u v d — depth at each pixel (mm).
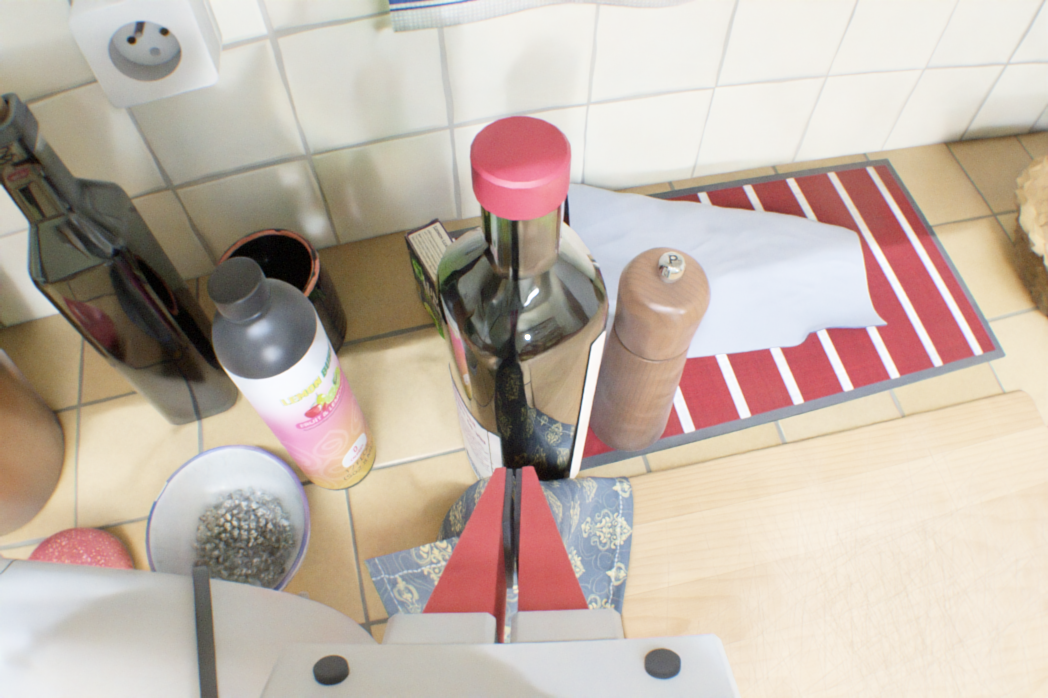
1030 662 395
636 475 457
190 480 434
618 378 408
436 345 524
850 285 541
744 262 546
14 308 511
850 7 467
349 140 474
